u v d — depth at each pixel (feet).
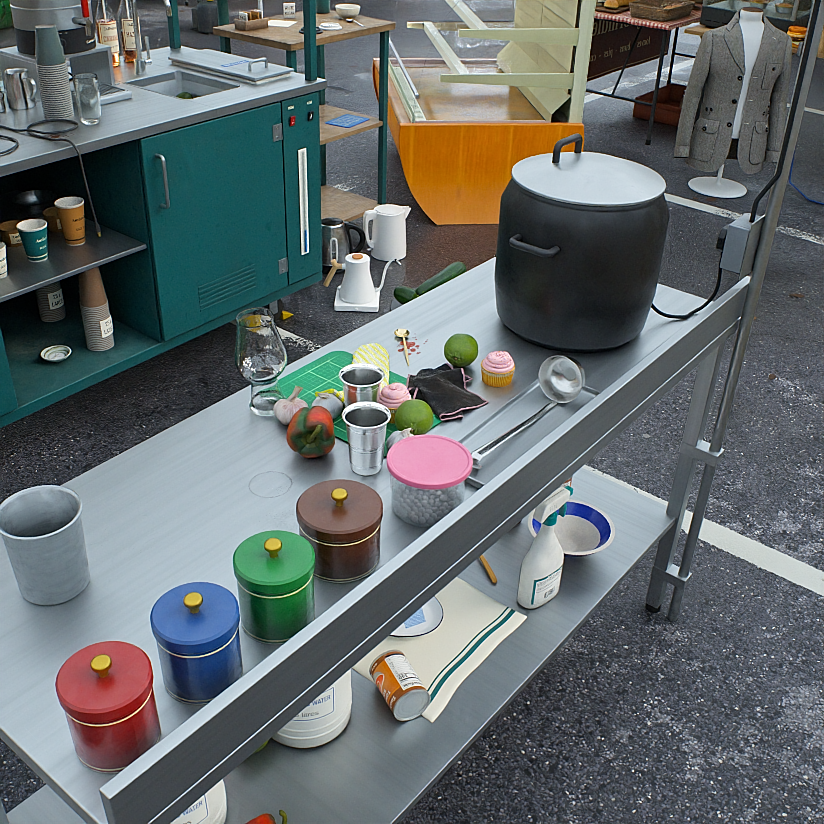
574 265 5.561
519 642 6.284
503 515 4.522
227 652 3.508
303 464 4.898
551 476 4.817
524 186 5.599
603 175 5.563
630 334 5.958
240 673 3.663
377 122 13.997
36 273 9.125
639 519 7.408
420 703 5.701
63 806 5.133
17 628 3.872
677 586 7.711
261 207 10.773
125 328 10.668
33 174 10.676
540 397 5.501
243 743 3.444
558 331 5.832
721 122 16.136
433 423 5.236
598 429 5.099
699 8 19.255
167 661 3.485
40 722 3.480
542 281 5.694
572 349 5.913
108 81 10.396
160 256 9.879
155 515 4.515
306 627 3.583
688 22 18.176
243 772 5.369
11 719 3.485
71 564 3.930
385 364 5.710
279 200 10.959
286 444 5.044
